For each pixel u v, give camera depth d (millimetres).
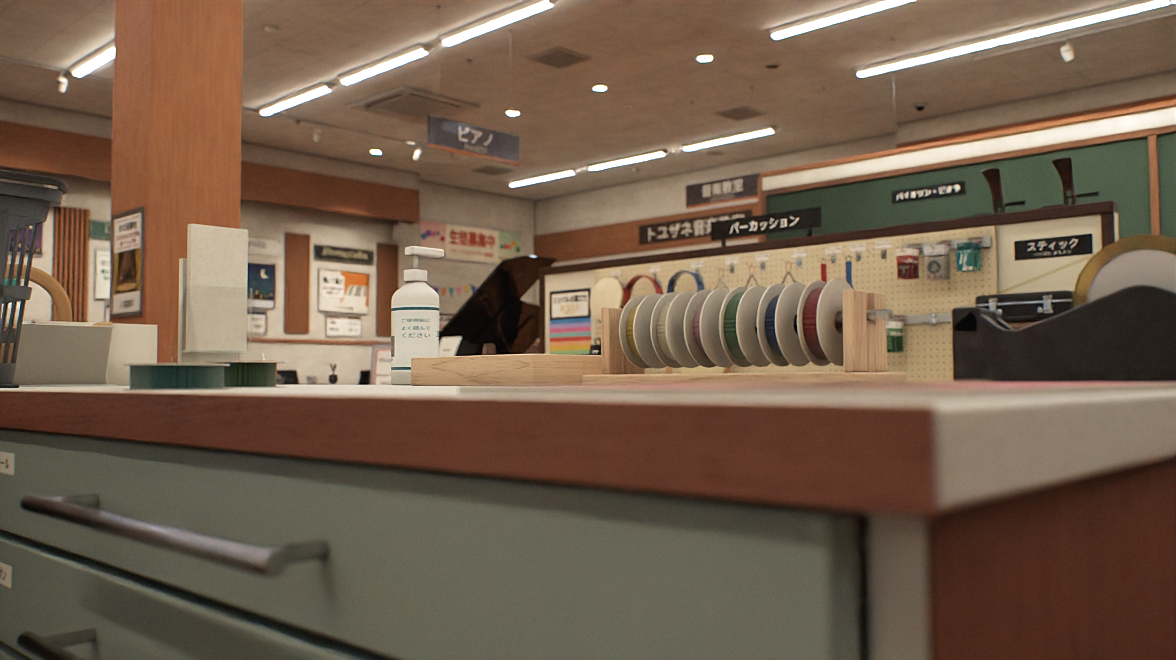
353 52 8367
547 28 7816
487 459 394
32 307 10090
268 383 996
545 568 381
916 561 298
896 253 3690
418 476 439
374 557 460
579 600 368
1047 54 8502
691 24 7743
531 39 8067
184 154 5183
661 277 4615
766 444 304
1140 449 408
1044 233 3448
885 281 3831
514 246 14941
